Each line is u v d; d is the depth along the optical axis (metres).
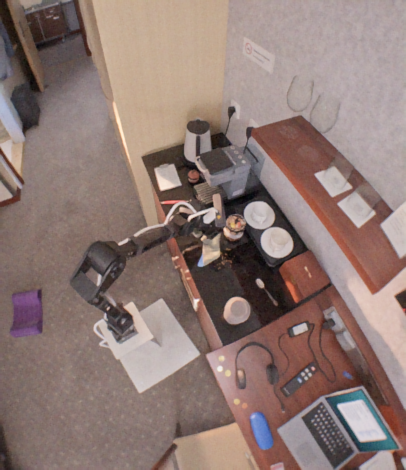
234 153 1.109
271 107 1.021
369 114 0.584
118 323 0.806
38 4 4.698
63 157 2.754
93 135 2.961
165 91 1.249
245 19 0.949
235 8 0.978
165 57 1.111
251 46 0.981
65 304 1.741
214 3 0.987
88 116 3.222
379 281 0.469
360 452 0.527
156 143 1.482
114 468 1.011
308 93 0.789
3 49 2.351
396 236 0.503
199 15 1.010
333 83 0.670
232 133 1.453
